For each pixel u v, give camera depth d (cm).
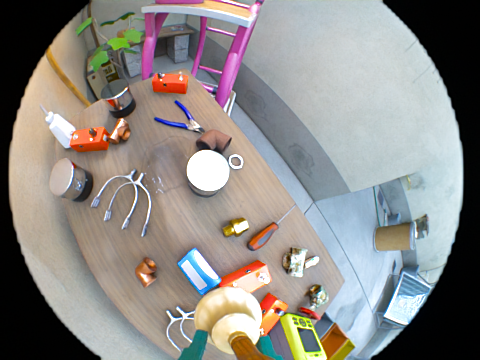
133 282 18.0
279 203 31.1
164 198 24.7
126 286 17.2
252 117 143.0
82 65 53.2
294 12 51.3
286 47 73.4
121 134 23.6
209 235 25.0
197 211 25.8
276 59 85.0
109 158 23.4
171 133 29.2
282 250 27.8
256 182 31.2
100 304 12.9
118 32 72.7
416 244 138.1
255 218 28.5
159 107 30.4
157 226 22.8
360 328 95.8
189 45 145.6
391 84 39.2
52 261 8.4
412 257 146.7
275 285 24.8
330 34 48.0
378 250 143.3
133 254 19.8
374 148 65.8
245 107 142.3
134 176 24.2
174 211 24.6
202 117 32.7
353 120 69.4
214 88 49.2
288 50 74.0
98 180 21.5
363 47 39.4
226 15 26.2
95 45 70.2
